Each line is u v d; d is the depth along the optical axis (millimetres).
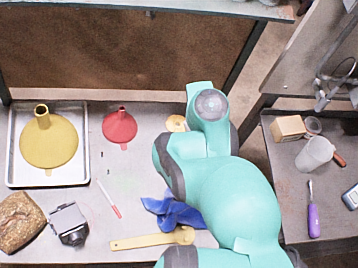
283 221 1150
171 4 779
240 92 2451
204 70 1165
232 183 486
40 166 1132
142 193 1175
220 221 459
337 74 1149
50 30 945
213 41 1045
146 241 1092
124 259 1069
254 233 447
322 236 1149
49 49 1011
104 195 1149
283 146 1281
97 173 1178
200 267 414
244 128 1492
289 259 450
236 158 573
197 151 762
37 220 1019
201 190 543
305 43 1003
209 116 735
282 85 1186
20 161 1144
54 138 1110
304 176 1241
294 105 2487
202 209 519
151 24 964
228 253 442
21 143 1142
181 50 1069
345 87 1223
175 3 782
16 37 952
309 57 1061
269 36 2757
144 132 1277
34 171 1138
